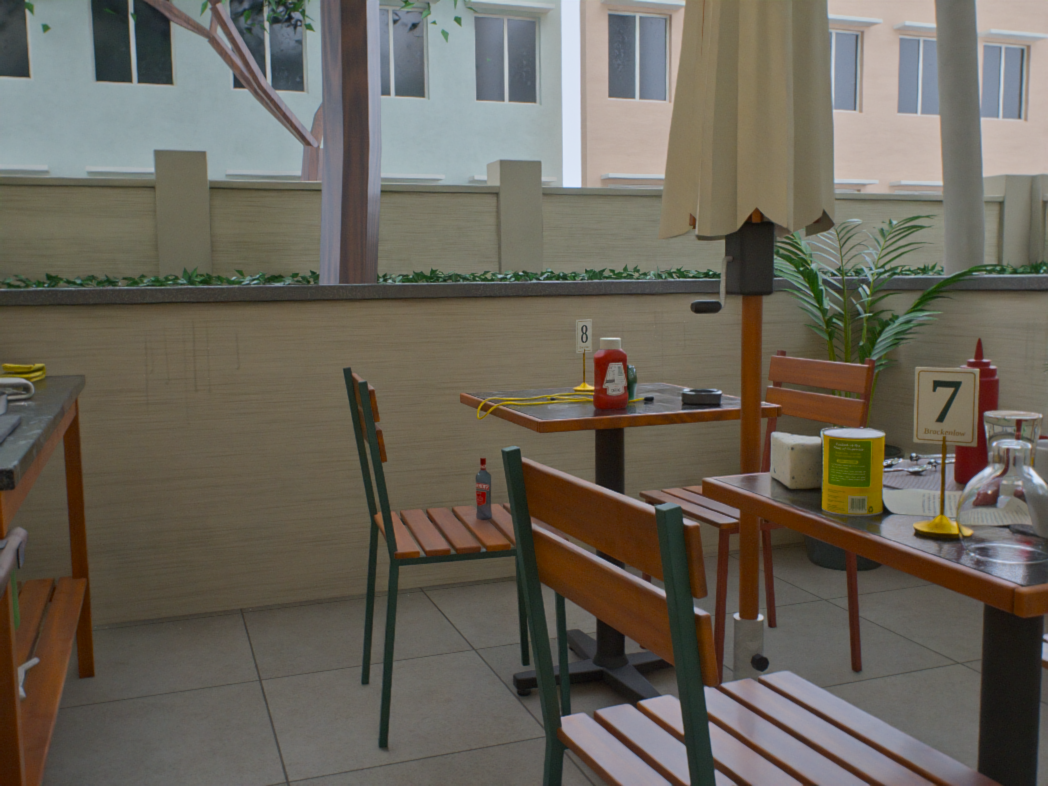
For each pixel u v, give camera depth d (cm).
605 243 792.7
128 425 315.5
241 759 227.1
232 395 325.4
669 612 98.5
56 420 190.9
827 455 131.4
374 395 221.5
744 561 200.6
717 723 139.0
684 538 96.5
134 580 320.8
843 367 270.4
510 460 130.1
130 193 672.1
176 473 321.9
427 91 1836.2
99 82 1651.3
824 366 277.5
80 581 269.4
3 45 1601.5
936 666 275.5
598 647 266.5
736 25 181.3
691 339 380.4
